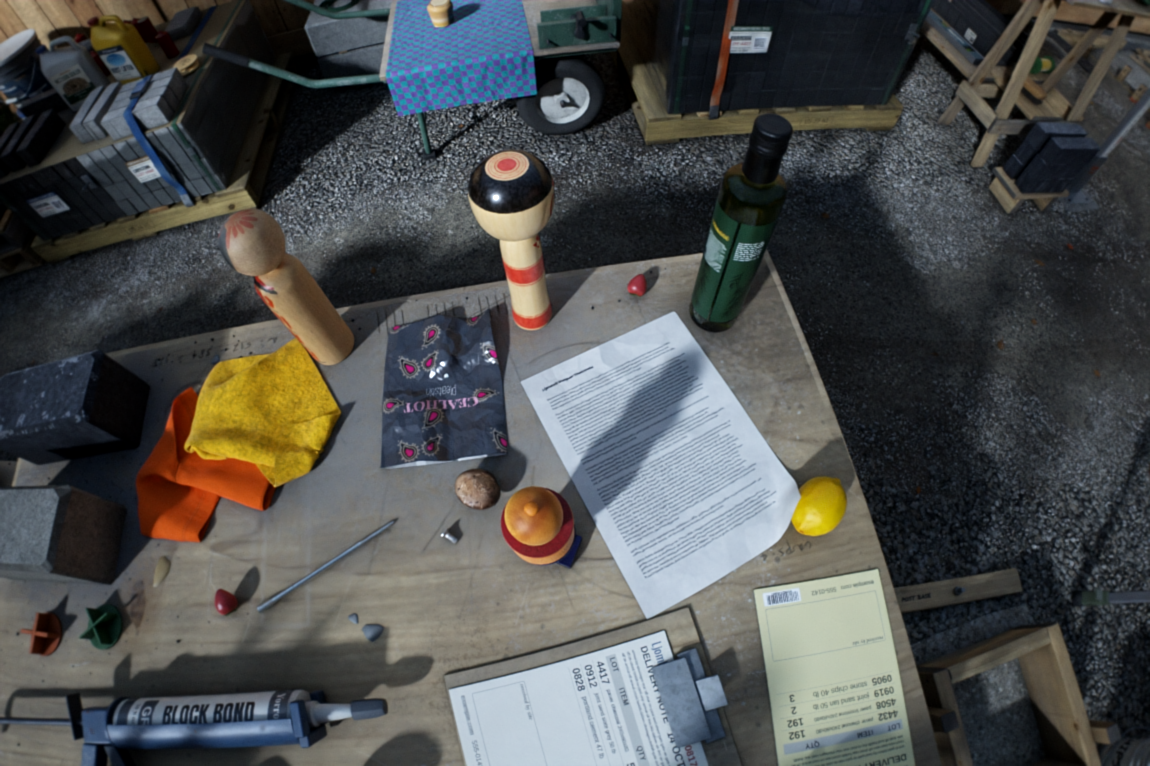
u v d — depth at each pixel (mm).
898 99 2094
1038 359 1444
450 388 620
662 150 1925
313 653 482
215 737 395
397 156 1964
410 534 542
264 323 679
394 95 1613
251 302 1655
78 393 524
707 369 621
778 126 400
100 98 1489
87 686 452
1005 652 943
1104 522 1185
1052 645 936
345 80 1566
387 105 2145
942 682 930
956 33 1893
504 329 659
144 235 1836
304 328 566
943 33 1908
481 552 531
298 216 1839
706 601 499
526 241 525
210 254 1777
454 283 1650
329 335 599
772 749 427
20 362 1587
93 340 1617
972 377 1428
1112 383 1387
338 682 468
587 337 649
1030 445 1313
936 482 1287
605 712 448
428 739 443
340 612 502
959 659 978
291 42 2274
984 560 1177
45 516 451
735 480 556
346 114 2125
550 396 612
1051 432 1327
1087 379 1399
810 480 518
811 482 513
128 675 461
